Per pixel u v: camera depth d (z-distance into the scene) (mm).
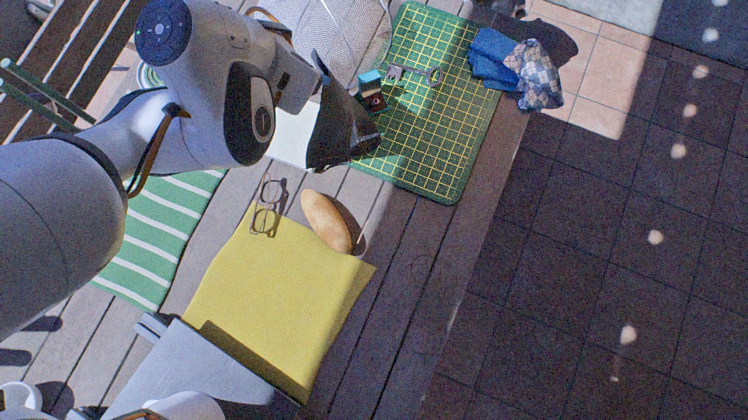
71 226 284
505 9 1585
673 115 1840
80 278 300
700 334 1626
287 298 930
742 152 1799
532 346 1616
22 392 878
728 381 1586
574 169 1783
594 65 1898
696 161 1790
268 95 506
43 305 279
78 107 1177
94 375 894
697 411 1561
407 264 948
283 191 988
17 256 254
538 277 1677
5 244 249
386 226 969
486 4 1567
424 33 1082
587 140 1813
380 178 991
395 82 1049
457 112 1030
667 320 1638
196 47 428
